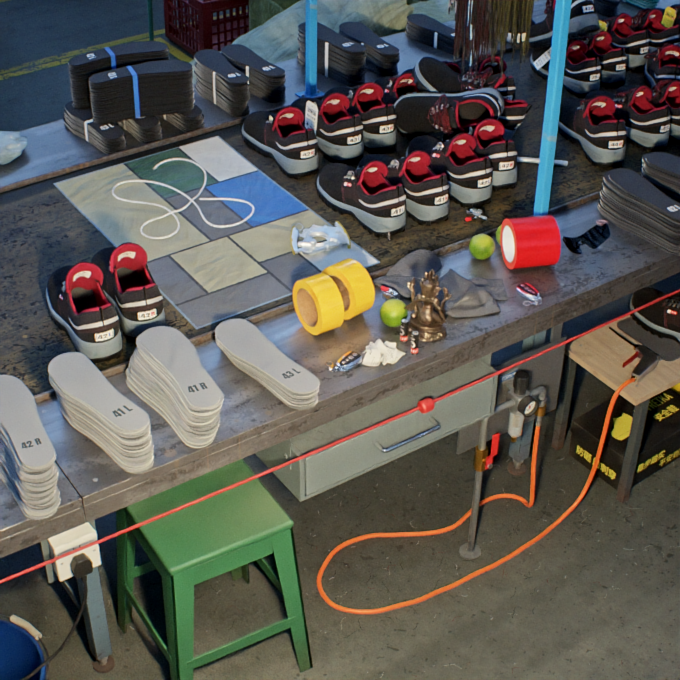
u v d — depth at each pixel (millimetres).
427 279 2426
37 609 2838
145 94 3139
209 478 2569
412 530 3086
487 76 3102
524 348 3047
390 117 3080
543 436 3392
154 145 3149
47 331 2476
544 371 2907
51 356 2407
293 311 2548
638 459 3160
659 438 3204
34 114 5035
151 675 2688
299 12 4017
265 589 2913
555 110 2588
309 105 3099
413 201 2832
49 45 5657
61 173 3028
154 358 2253
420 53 3684
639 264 2720
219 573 2434
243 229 2814
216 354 2422
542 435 3396
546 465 3293
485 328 2508
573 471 3274
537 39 3518
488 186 2885
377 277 2658
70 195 2937
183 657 2485
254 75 3386
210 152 3126
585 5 3339
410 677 2700
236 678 2689
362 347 2448
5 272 2655
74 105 3214
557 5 2461
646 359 3048
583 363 3078
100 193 2946
